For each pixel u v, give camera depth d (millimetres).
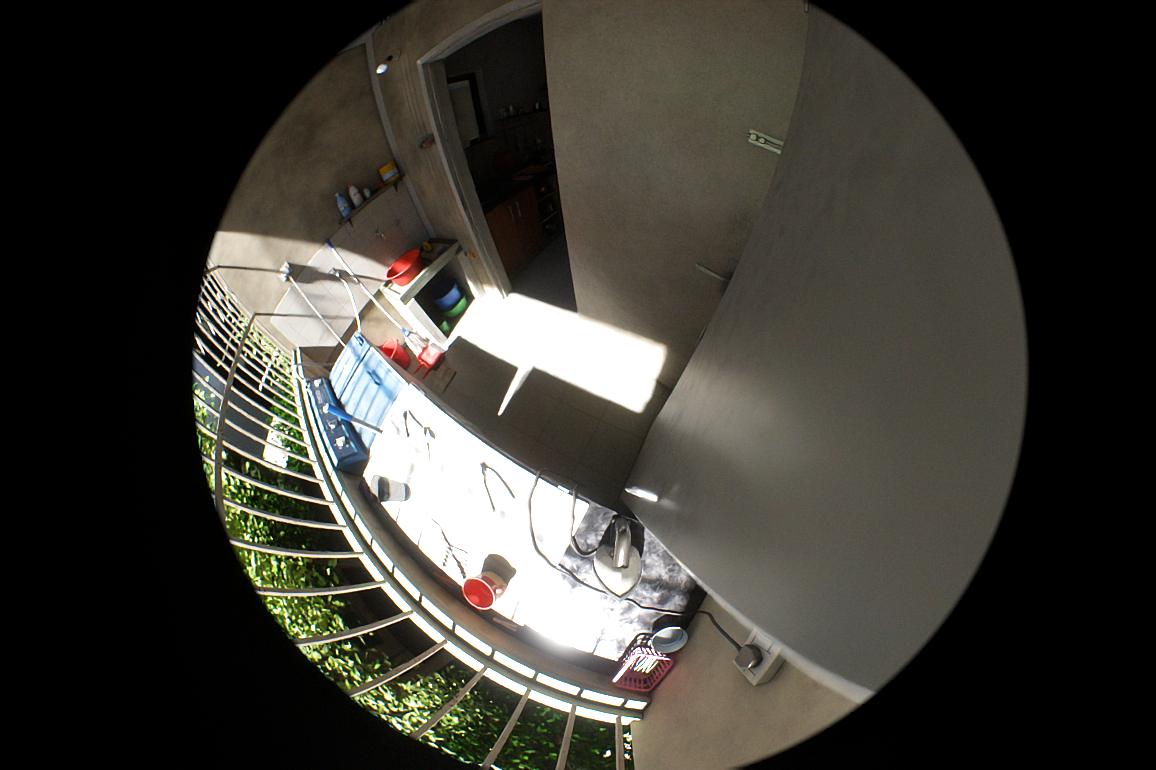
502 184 1622
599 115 479
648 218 740
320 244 628
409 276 1301
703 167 481
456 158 879
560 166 734
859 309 55
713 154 432
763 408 121
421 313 1442
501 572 423
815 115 68
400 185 1019
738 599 53
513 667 222
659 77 295
